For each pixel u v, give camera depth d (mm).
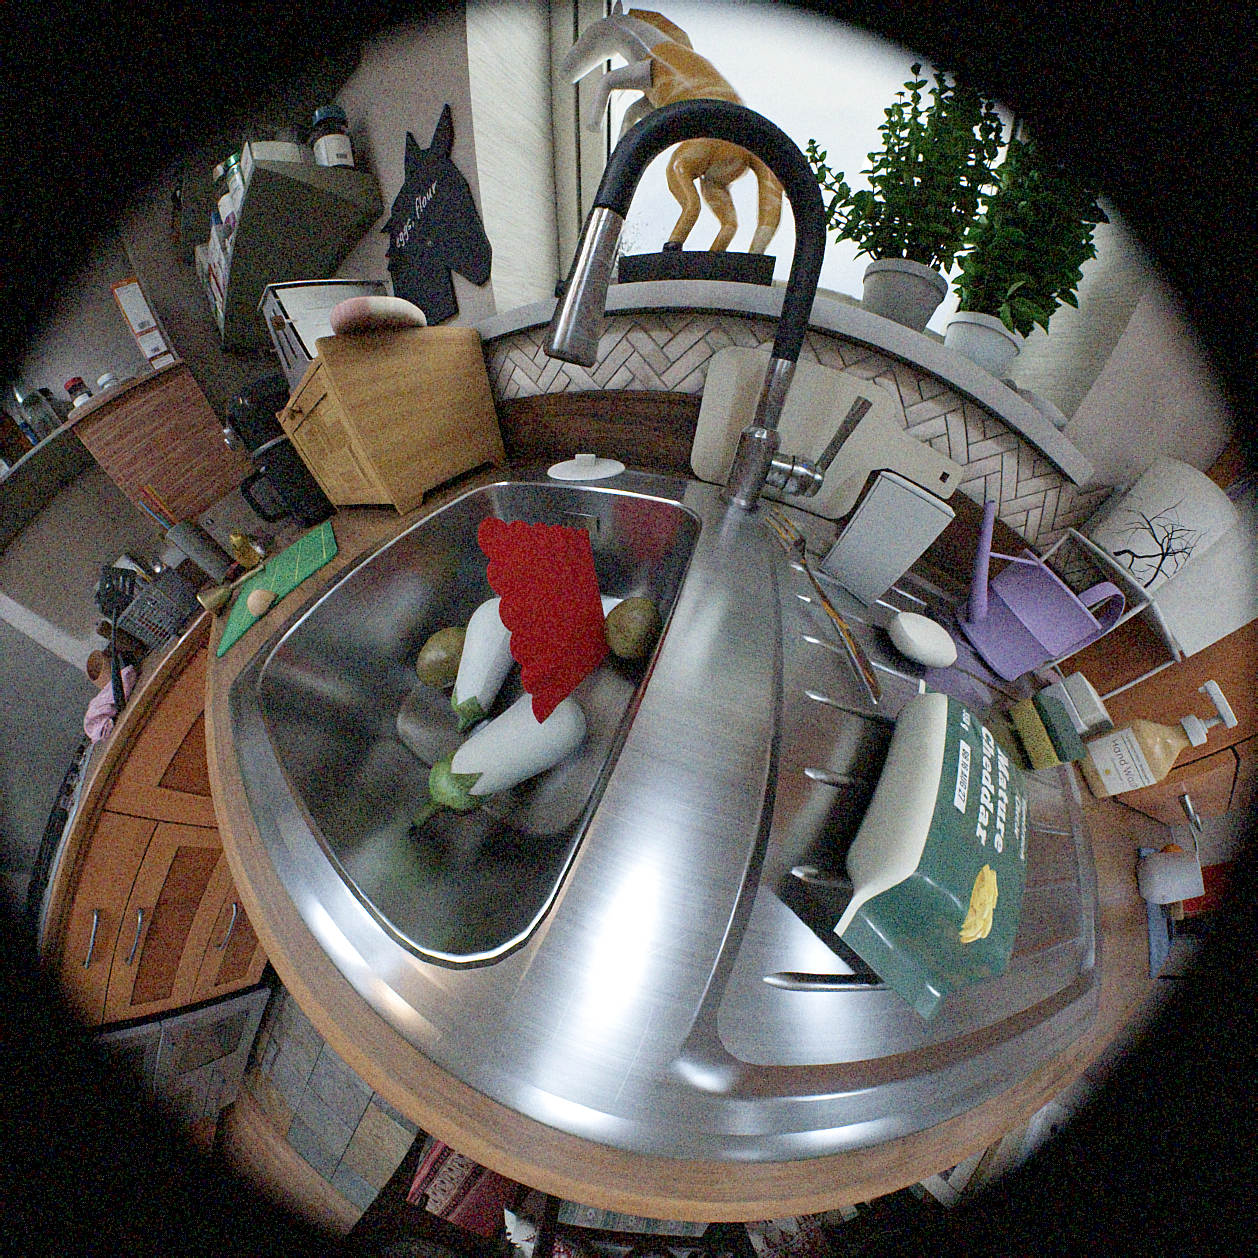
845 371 135
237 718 76
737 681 109
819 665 121
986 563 95
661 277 128
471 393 248
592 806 81
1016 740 70
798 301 75
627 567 327
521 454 375
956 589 180
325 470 233
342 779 103
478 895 86
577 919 55
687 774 85
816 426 185
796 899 57
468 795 135
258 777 61
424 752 234
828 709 105
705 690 107
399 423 189
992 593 107
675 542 261
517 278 166
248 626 133
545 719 191
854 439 173
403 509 249
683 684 109
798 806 79
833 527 231
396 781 150
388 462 203
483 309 182
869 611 151
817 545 209
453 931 56
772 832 74
